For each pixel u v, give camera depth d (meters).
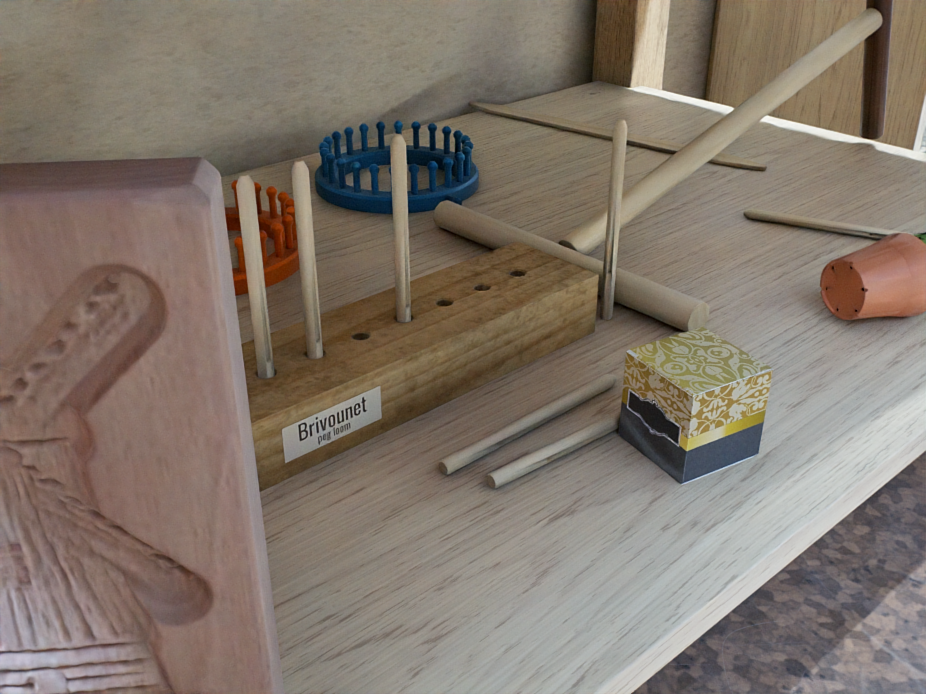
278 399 0.485
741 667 0.687
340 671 0.387
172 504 0.263
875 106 0.929
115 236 0.226
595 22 1.176
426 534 0.459
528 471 0.497
